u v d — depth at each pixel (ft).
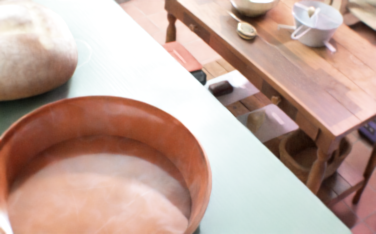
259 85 6.917
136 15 11.989
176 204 1.933
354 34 7.451
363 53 7.122
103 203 1.911
